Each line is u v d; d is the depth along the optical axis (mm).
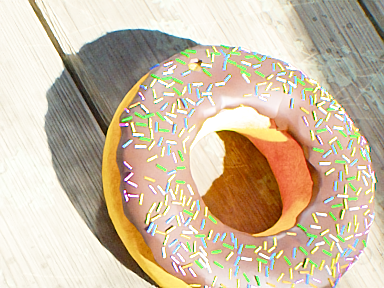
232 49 262
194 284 236
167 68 252
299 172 263
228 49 262
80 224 258
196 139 254
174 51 291
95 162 267
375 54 319
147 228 234
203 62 254
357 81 312
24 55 272
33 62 272
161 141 239
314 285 244
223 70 254
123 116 244
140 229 236
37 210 256
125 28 288
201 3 302
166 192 235
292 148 264
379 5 328
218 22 301
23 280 247
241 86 254
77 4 285
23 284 246
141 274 259
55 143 265
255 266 238
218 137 285
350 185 254
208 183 277
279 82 258
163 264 236
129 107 246
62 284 250
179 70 251
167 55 290
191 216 237
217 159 282
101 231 260
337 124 259
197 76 251
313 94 261
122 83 280
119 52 284
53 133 266
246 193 281
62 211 258
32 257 250
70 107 271
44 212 256
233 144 286
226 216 275
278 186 285
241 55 261
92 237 258
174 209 235
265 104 258
